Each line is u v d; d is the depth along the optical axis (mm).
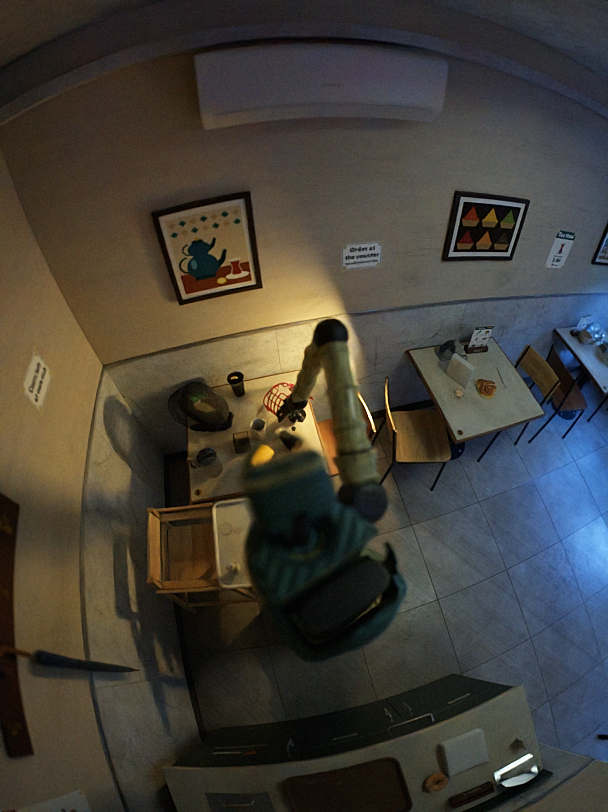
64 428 1202
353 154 1149
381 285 1746
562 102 903
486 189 1348
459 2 502
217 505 1592
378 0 580
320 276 1623
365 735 961
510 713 804
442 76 741
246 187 1180
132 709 916
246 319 1726
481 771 657
